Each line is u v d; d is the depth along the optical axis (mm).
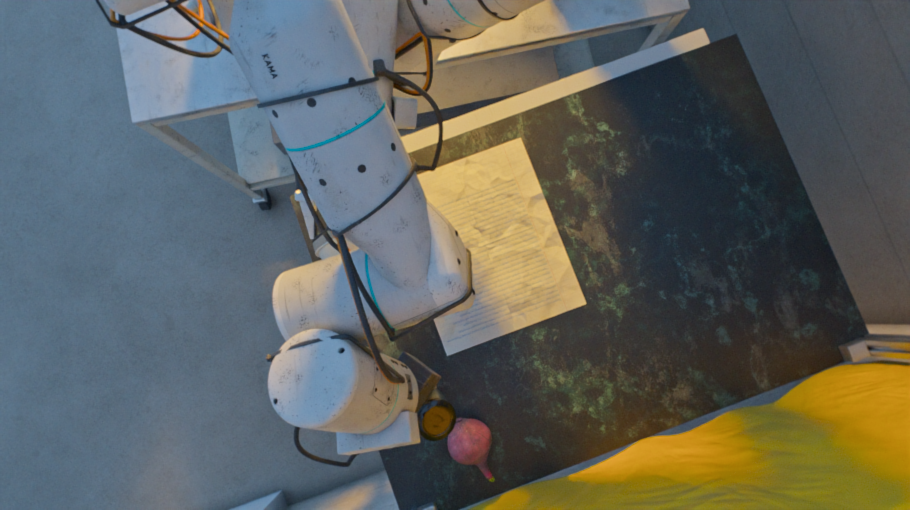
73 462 1729
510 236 1013
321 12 469
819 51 1218
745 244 1011
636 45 1852
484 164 1026
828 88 1230
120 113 1834
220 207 1804
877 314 1327
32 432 1738
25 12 1868
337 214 551
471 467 975
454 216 1017
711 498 687
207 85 1055
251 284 1780
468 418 983
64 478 1724
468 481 972
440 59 1059
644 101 1037
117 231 1797
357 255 626
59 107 1837
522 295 1003
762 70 1409
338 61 486
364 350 605
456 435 921
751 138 1029
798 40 1264
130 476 1724
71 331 1767
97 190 1810
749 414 931
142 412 1742
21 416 1742
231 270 1784
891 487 583
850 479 628
